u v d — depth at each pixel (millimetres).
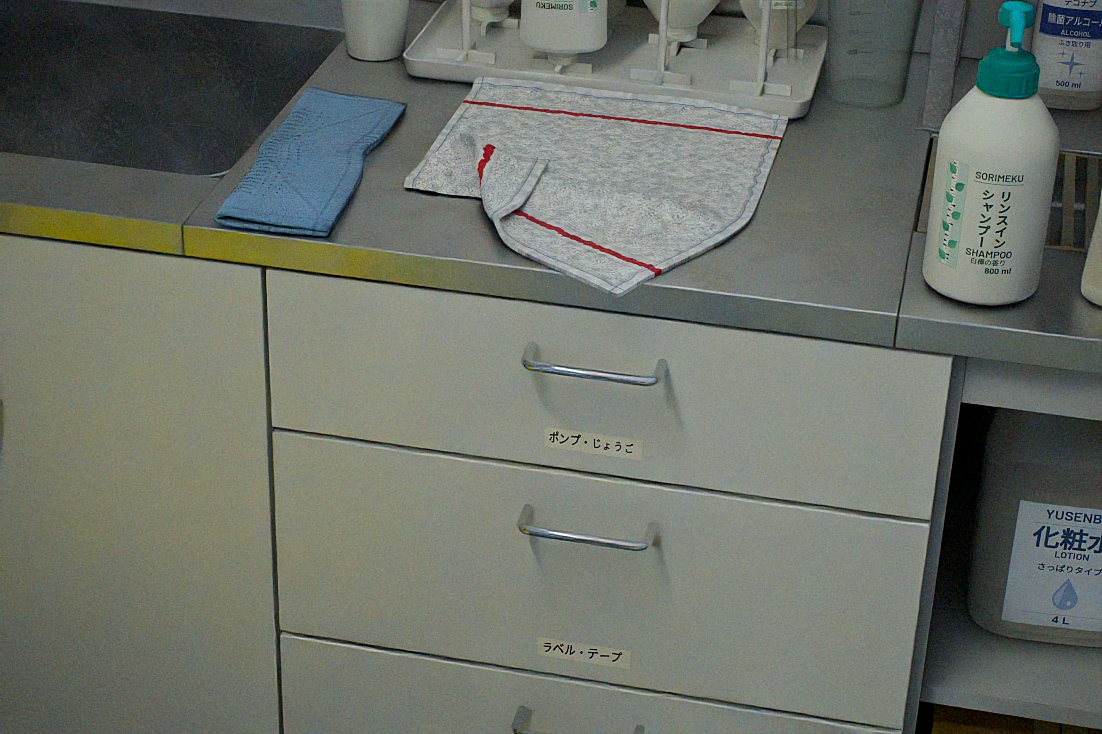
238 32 2286
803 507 1848
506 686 2008
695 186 1931
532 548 1928
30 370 1958
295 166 1933
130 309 1903
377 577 1981
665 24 2110
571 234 1839
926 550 1841
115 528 2022
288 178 1911
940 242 1747
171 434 1957
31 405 1976
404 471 1920
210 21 2287
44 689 2136
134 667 2097
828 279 1789
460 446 1894
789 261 1816
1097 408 1765
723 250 1830
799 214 1896
